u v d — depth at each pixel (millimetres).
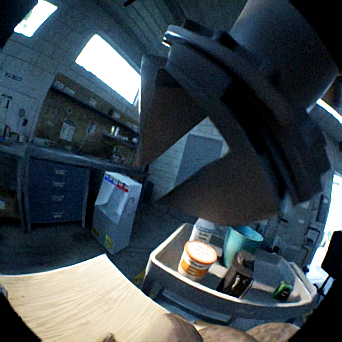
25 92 515
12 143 409
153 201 3224
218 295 181
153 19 1082
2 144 268
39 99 753
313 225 977
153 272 272
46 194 785
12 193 464
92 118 1614
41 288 63
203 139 2763
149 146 83
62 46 669
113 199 1248
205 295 195
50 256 566
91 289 147
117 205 1336
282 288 132
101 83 1535
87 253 909
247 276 184
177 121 75
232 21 714
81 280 154
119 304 143
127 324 103
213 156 2600
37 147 647
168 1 614
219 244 537
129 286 202
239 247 338
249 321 347
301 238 877
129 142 2509
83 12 516
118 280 207
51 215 845
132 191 1195
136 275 925
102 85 1567
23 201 671
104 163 1427
